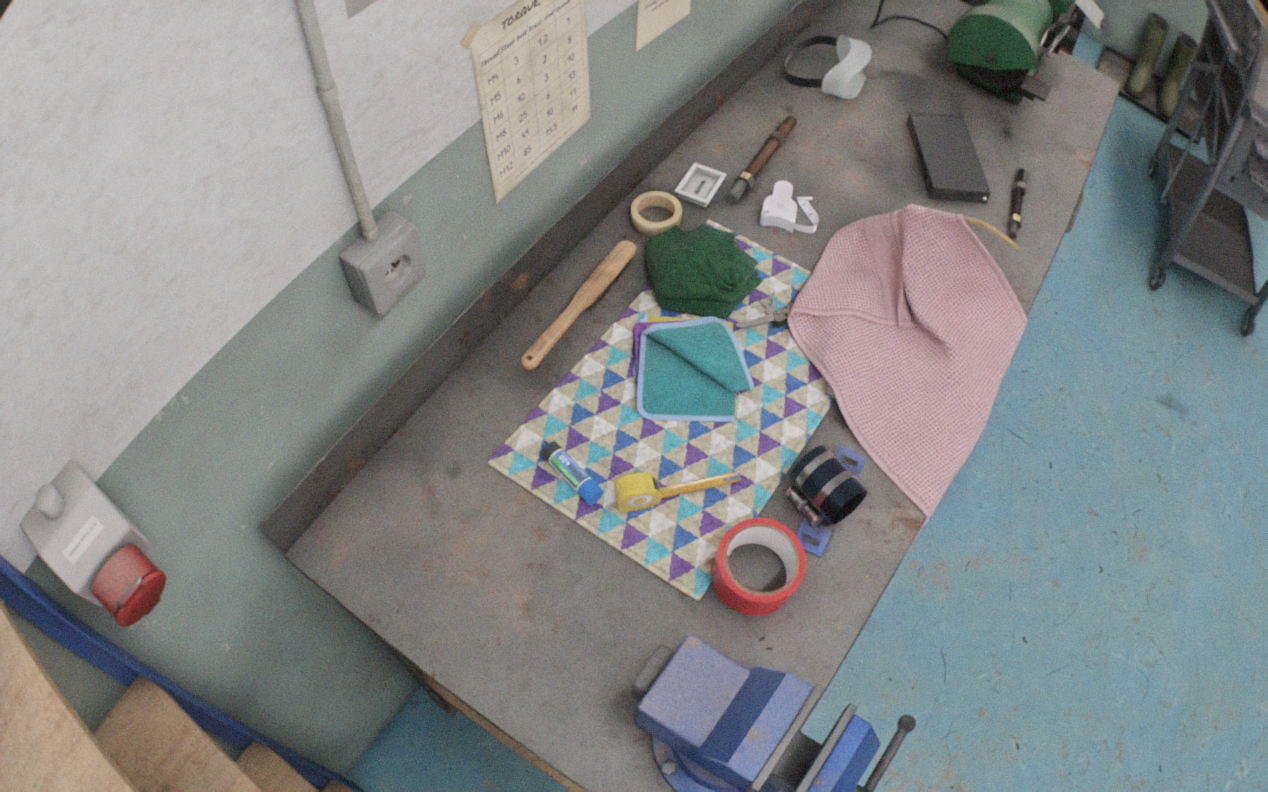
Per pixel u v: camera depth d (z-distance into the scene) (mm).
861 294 1276
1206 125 2272
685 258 1259
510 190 1162
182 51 600
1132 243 2617
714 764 816
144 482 818
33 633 728
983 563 2016
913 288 1252
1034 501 2105
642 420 1179
